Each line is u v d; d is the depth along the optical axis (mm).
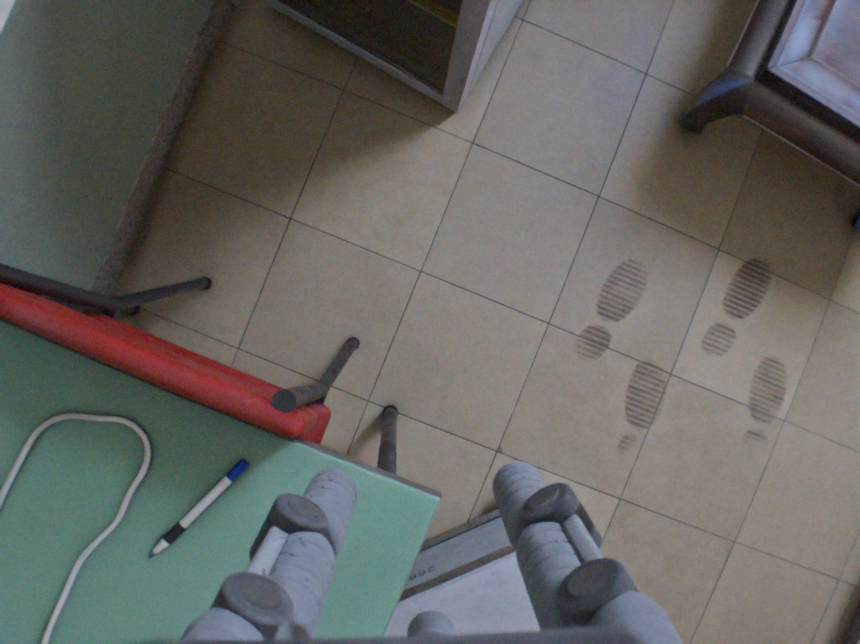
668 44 1413
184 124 1368
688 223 1419
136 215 1328
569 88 1404
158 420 635
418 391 1397
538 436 1410
